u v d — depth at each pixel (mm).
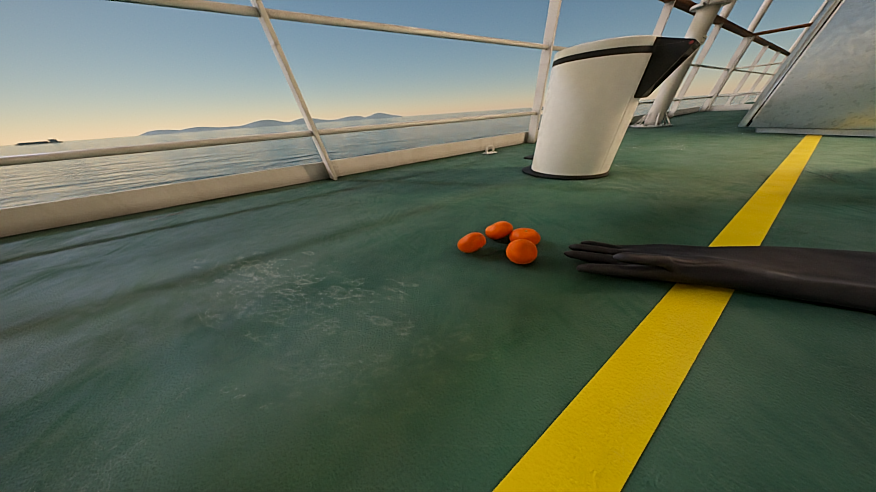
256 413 211
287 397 222
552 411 198
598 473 162
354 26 804
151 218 719
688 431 180
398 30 879
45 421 216
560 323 277
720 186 651
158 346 285
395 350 259
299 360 256
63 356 280
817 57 1186
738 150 1040
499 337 265
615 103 640
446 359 246
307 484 168
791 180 655
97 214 732
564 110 692
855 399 192
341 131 949
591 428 185
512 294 325
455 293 335
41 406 229
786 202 533
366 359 252
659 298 302
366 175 1070
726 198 575
